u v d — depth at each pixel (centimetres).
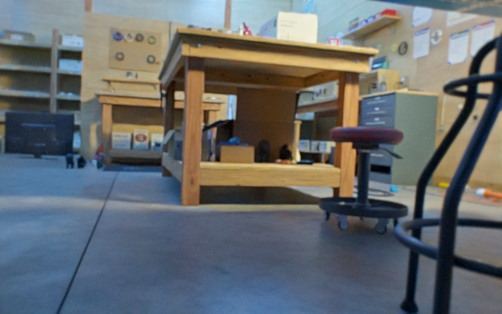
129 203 214.5
